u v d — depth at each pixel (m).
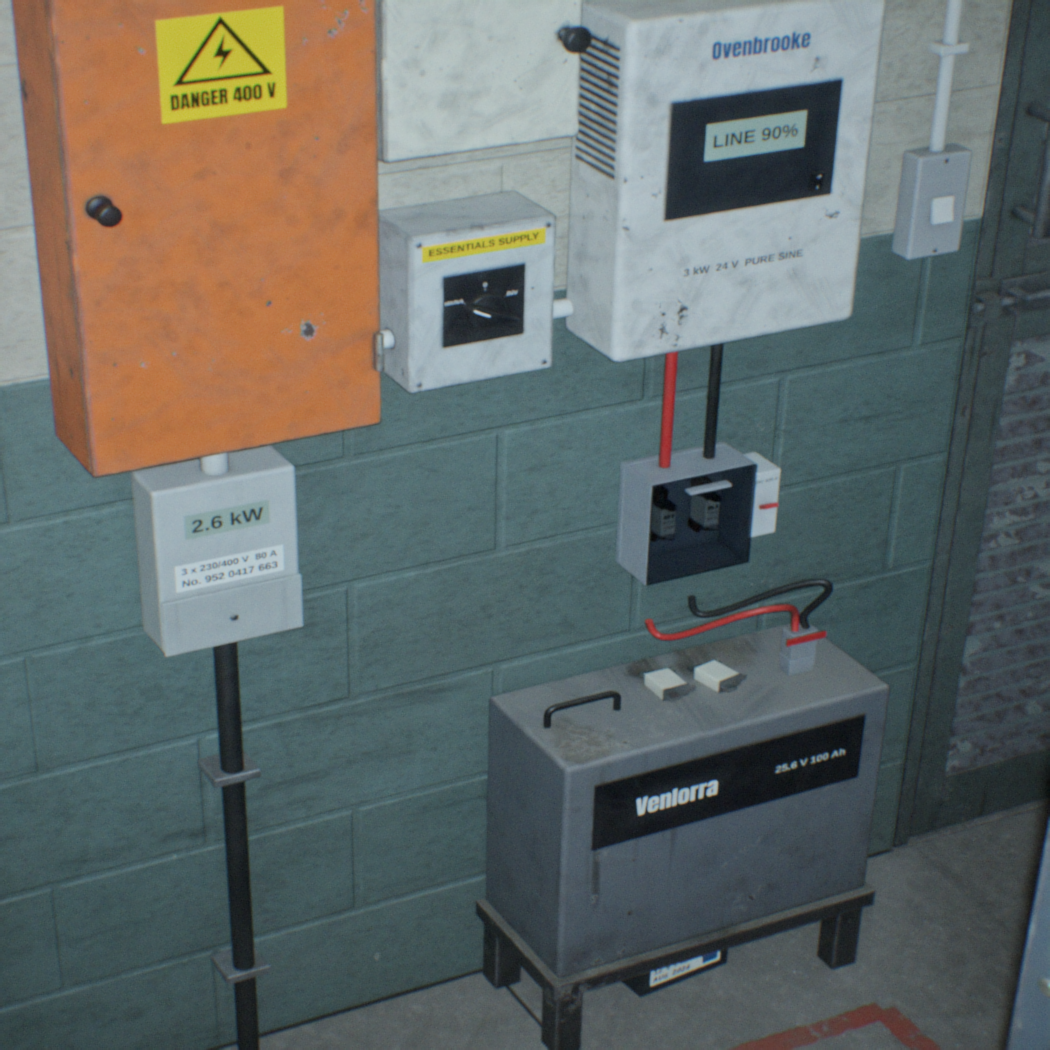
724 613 3.238
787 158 2.805
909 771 3.697
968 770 3.765
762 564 3.320
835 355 3.178
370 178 2.570
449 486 3.000
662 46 2.650
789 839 3.307
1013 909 3.644
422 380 2.770
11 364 2.636
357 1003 3.417
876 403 3.258
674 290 2.836
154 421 2.607
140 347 2.551
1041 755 3.828
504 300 2.760
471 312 2.713
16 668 2.849
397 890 3.332
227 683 2.935
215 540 2.794
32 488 2.730
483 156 2.769
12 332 2.616
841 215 2.891
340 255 2.603
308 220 2.563
